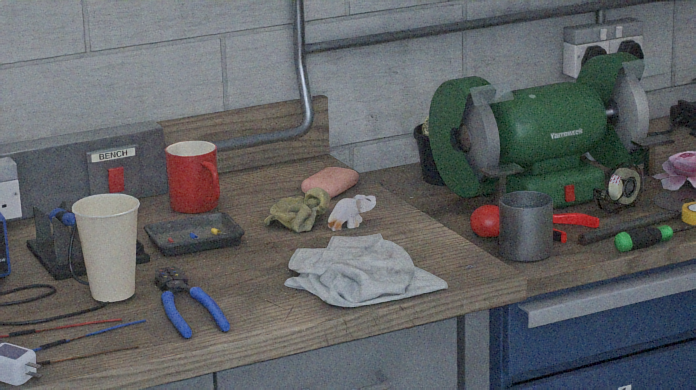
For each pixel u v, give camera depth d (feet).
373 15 9.050
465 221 8.496
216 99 8.781
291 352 6.908
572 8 9.535
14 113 8.310
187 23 8.580
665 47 10.000
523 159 8.516
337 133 9.168
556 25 9.602
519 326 7.863
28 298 7.237
